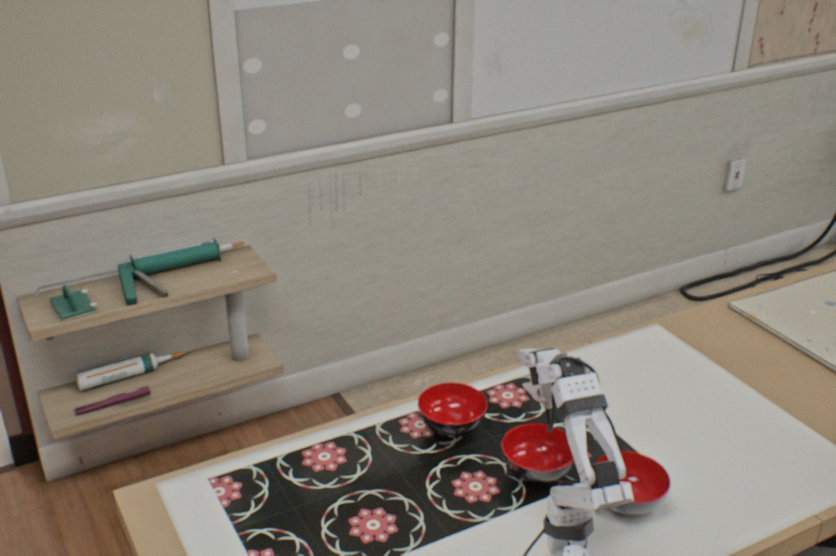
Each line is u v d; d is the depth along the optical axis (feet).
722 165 11.810
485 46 9.380
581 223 11.054
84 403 8.458
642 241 11.692
